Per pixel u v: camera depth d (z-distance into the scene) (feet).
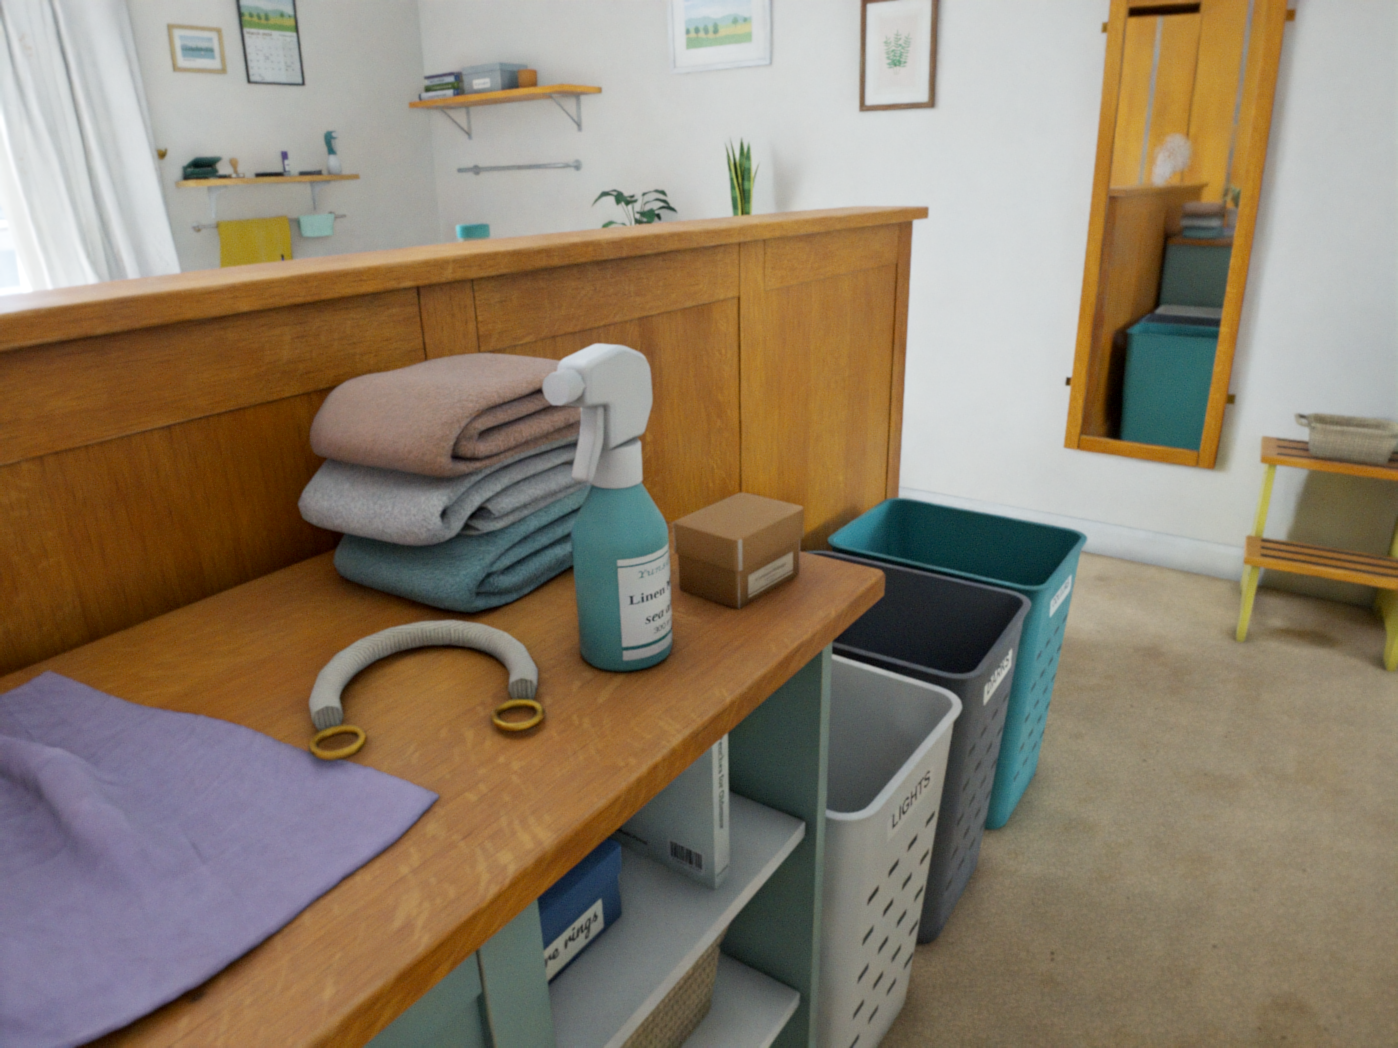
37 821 1.534
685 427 4.268
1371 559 7.000
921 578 4.877
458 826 1.531
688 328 4.140
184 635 2.209
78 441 2.146
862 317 5.610
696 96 10.223
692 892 2.519
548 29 11.084
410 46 12.219
